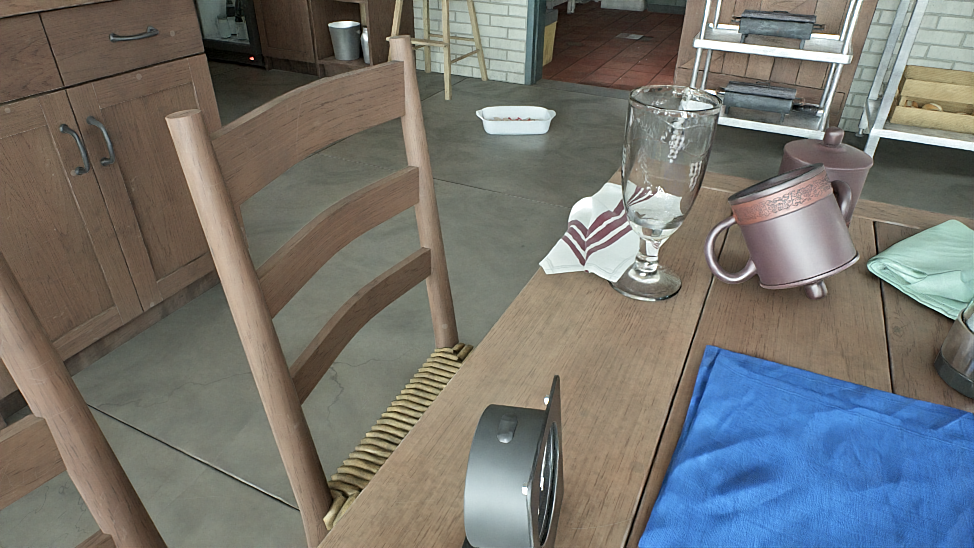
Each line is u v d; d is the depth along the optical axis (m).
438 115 3.400
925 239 0.650
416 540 0.360
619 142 3.069
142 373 1.579
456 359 0.946
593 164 2.821
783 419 0.440
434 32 4.061
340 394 1.523
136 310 1.608
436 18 4.007
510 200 2.483
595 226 0.676
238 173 0.554
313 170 2.723
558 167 2.785
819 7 2.939
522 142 3.053
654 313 0.557
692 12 3.272
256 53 4.101
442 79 4.043
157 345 1.676
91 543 0.482
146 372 1.582
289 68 4.162
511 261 2.076
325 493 0.707
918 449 0.417
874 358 0.506
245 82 3.936
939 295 0.565
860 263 0.637
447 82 3.605
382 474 0.400
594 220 0.685
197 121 0.493
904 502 0.380
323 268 2.025
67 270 1.422
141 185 1.542
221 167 0.531
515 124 3.108
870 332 0.536
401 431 0.816
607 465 0.409
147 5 1.432
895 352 0.513
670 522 0.365
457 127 3.234
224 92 3.740
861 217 0.731
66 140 1.341
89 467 0.457
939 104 2.901
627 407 0.455
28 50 1.229
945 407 0.455
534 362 0.497
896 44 2.985
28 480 0.433
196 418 1.448
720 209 0.741
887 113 2.650
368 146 2.984
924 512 0.374
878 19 2.971
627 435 0.432
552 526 0.342
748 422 0.438
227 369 1.597
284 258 0.621
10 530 1.188
